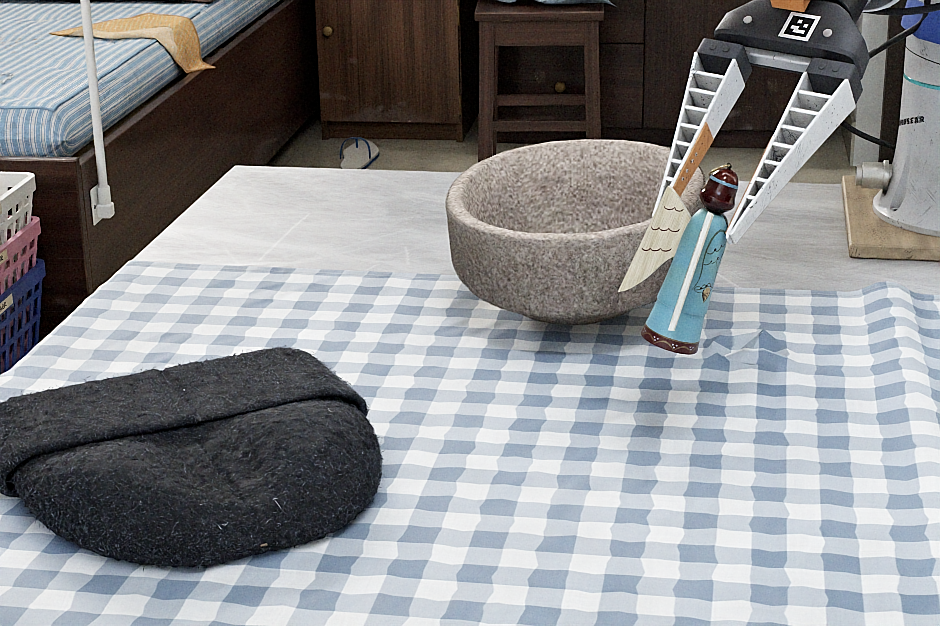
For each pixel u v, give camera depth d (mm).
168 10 3782
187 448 1028
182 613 895
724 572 925
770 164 1031
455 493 1019
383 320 1292
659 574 924
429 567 936
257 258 1437
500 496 1014
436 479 1037
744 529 970
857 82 1050
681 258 1030
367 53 4426
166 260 1436
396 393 1161
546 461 1058
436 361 1214
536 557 944
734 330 1256
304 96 4503
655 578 920
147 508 939
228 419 1056
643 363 1203
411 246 1459
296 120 4426
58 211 2936
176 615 893
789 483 1024
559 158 1354
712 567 930
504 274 1190
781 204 1553
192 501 947
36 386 1182
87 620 890
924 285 1345
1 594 917
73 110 3003
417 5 4362
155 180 3320
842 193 1572
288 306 1324
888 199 1465
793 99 1046
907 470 1035
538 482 1031
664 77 4316
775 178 1027
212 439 1034
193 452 1019
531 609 892
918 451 1053
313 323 1289
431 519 989
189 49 3601
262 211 1561
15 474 1012
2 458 1020
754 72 4279
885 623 873
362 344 1247
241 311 1316
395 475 1043
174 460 999
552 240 1164
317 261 1427
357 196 1601
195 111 3560
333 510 965
